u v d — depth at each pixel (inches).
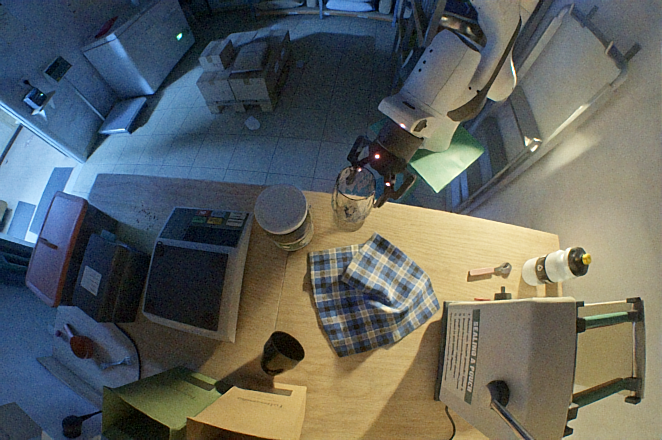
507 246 21.23
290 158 64.54
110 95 68.85
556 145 23.05
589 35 13.63
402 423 16.32
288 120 68.86
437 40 10.60
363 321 18.89
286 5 86.06
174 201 22.08
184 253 17.28
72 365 15.73
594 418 10.86
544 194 25.74
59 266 13.81
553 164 23.87
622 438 7.56
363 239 21.22
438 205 61.13
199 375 16.79
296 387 16.90
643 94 9.47
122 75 61.02
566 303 8.89
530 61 24.35
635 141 11.27
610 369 9.79
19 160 68.99
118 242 17.08
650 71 8.23
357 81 75.14
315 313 19.25
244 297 19.47
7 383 8.08
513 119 32.76
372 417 16.55
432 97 12.09
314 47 82.08
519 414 7.56
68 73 45.08
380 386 17.42
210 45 54.36
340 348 18.28
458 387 13.71
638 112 10.40
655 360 7.59
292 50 81.37
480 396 9.76
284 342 18.07
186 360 17.49
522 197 30.73
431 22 28.16
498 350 10.80
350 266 19.81
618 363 9.26
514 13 9.08
